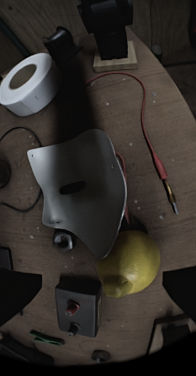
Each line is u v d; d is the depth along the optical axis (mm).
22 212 217
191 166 145
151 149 168
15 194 239
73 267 161
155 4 534
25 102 244
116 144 196
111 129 206
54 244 168
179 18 584
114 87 227
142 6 574
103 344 82
